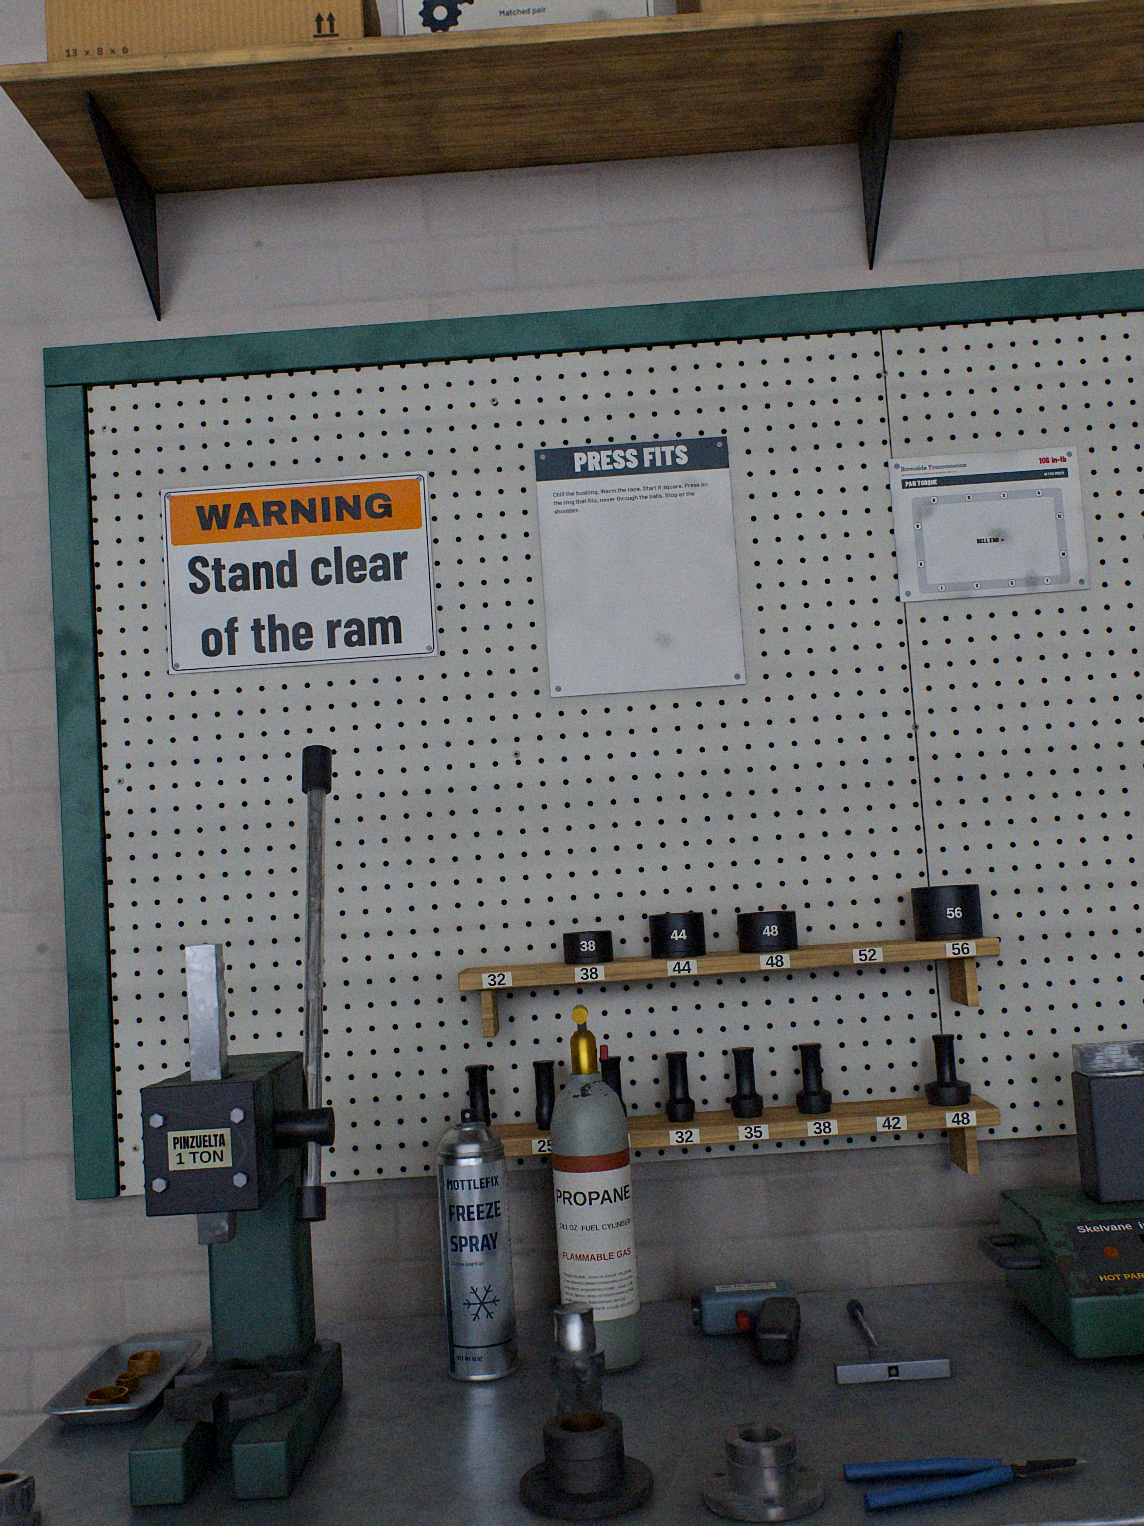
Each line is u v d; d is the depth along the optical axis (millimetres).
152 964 1655
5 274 1749
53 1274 1654
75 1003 1644
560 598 1678
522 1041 1641
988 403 1690
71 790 1664
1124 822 1648
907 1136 1625
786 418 1692
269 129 1622
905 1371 1329
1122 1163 1467
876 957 1542
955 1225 1641
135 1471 1160
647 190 1743
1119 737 1656
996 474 1680
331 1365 1353
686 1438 1227
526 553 1685
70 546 1686
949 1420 1228
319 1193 1240
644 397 1697
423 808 1664
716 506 1683
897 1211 1643
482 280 1738
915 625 1671
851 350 1697
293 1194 1348
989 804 1653
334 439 1700
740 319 1693
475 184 1747
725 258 1735
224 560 1688
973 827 1651
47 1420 1375
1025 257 1728
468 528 1689
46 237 1752
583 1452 1107
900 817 1653
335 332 1701
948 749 1659
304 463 1698
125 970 1655
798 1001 1639
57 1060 1673
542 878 1655
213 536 1691
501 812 1662
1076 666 1663
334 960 1652
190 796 1670
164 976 1654
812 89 1614
